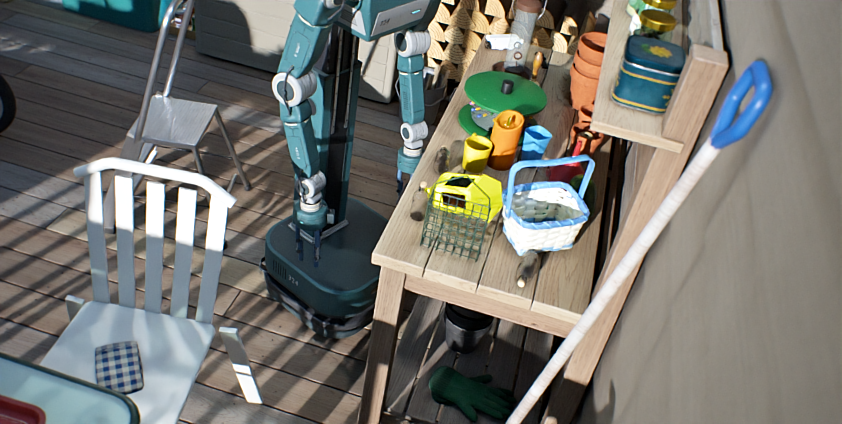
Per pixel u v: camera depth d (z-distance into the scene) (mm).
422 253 1716
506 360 2308
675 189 1150
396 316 1818
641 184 1435
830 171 758
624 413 1354
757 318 837
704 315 1047
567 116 2304
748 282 900
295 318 2702
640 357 1334
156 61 2479
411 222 1797
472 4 3635
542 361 2326
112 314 2061
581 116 2172
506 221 1769
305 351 2592
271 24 3824
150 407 1852
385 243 1724
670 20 1514
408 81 2441
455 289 1726
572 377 1777
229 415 2350
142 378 1910
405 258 1694
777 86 1008
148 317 2071
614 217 2289
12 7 4180
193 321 2083
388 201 3311
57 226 2891
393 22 2045
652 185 1427
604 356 1719
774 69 1046
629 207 1503
